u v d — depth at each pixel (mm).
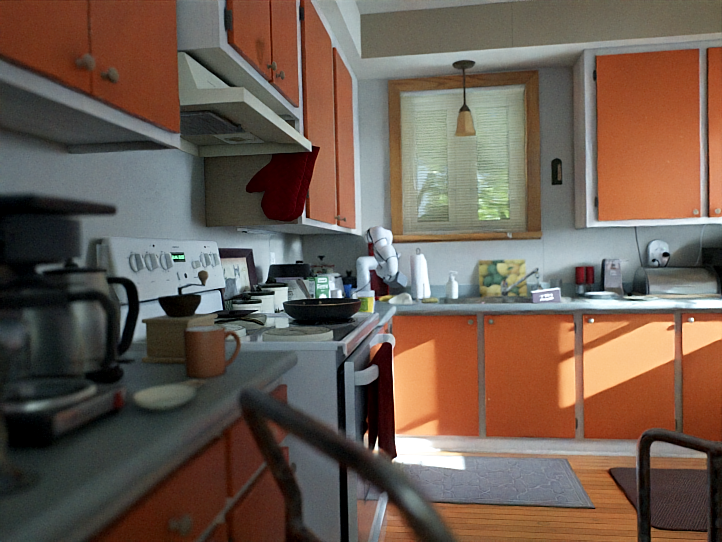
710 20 3183
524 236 3725
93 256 1601
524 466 3040
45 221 796
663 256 3599
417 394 3329
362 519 1599
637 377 3155
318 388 1514
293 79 2129
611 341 3169
